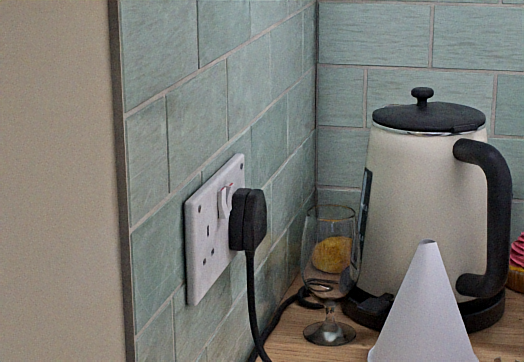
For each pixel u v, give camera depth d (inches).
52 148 22.19
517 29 45.93
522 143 47.36
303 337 41.25
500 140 47.56
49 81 21.84
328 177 50.14
